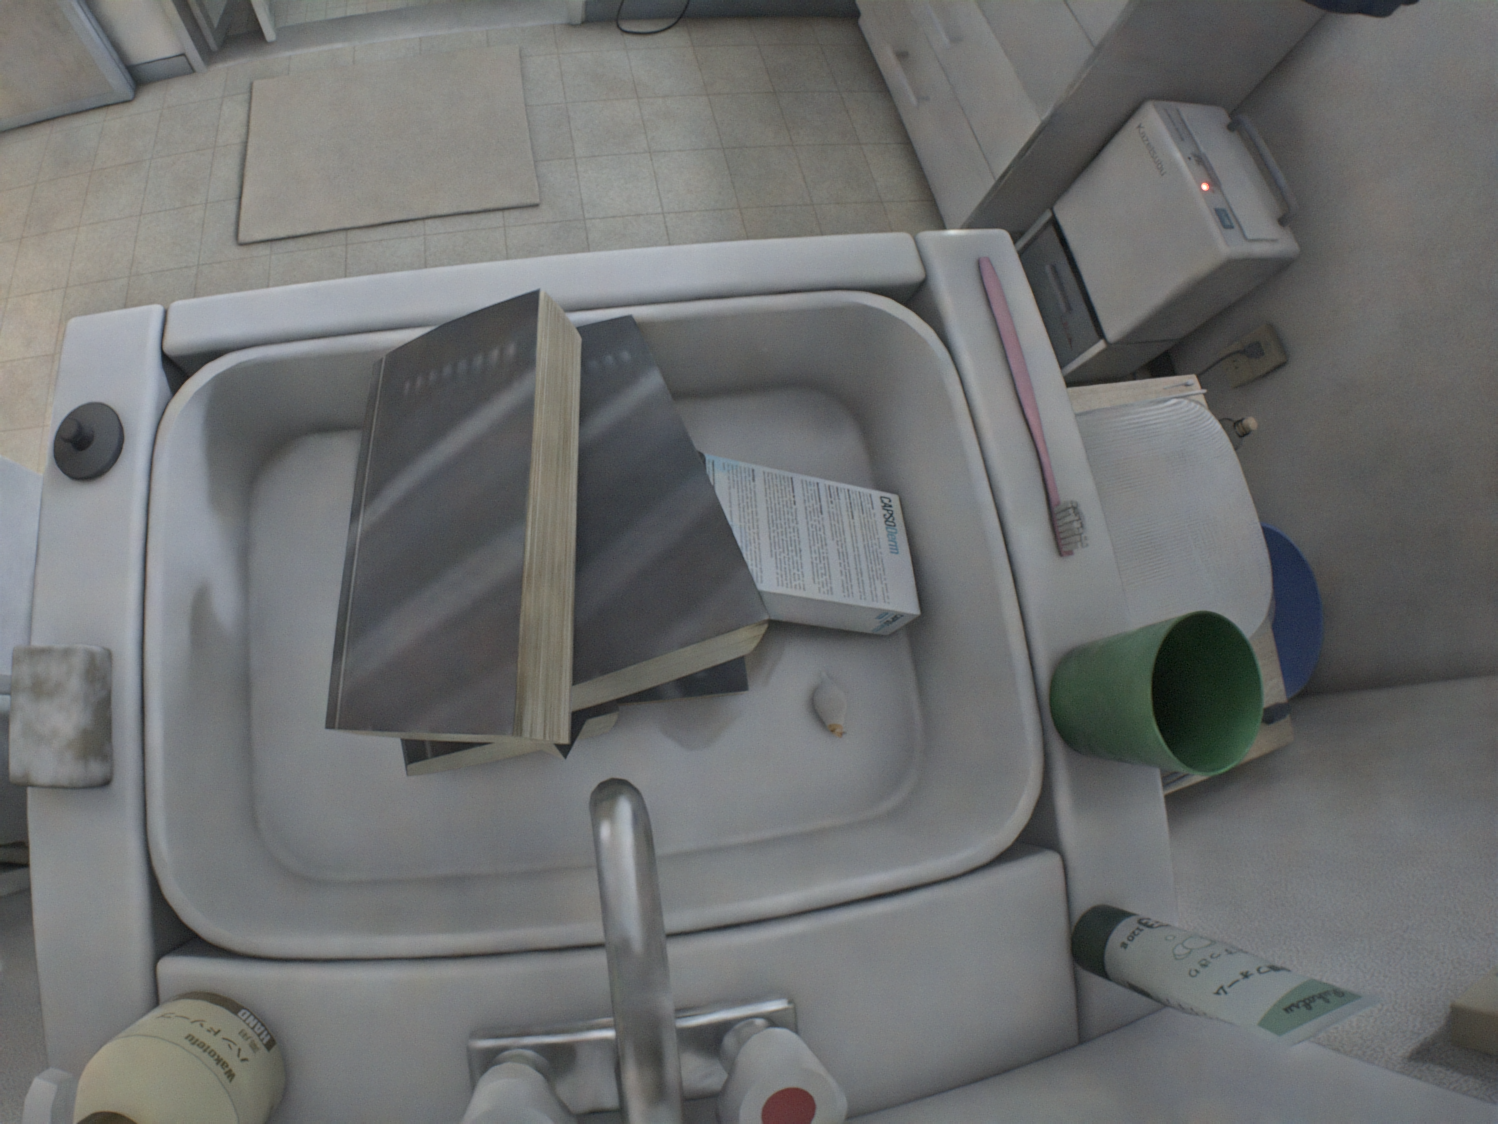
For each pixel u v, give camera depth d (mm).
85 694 314
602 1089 261
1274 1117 155
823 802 427
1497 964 156
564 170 1419
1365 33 671
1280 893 356
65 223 1414
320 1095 272
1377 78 672
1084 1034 269
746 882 333
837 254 419
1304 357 890
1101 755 294
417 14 1585
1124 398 747
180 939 326
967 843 316
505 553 261
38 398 1273
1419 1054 155
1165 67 867
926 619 432
